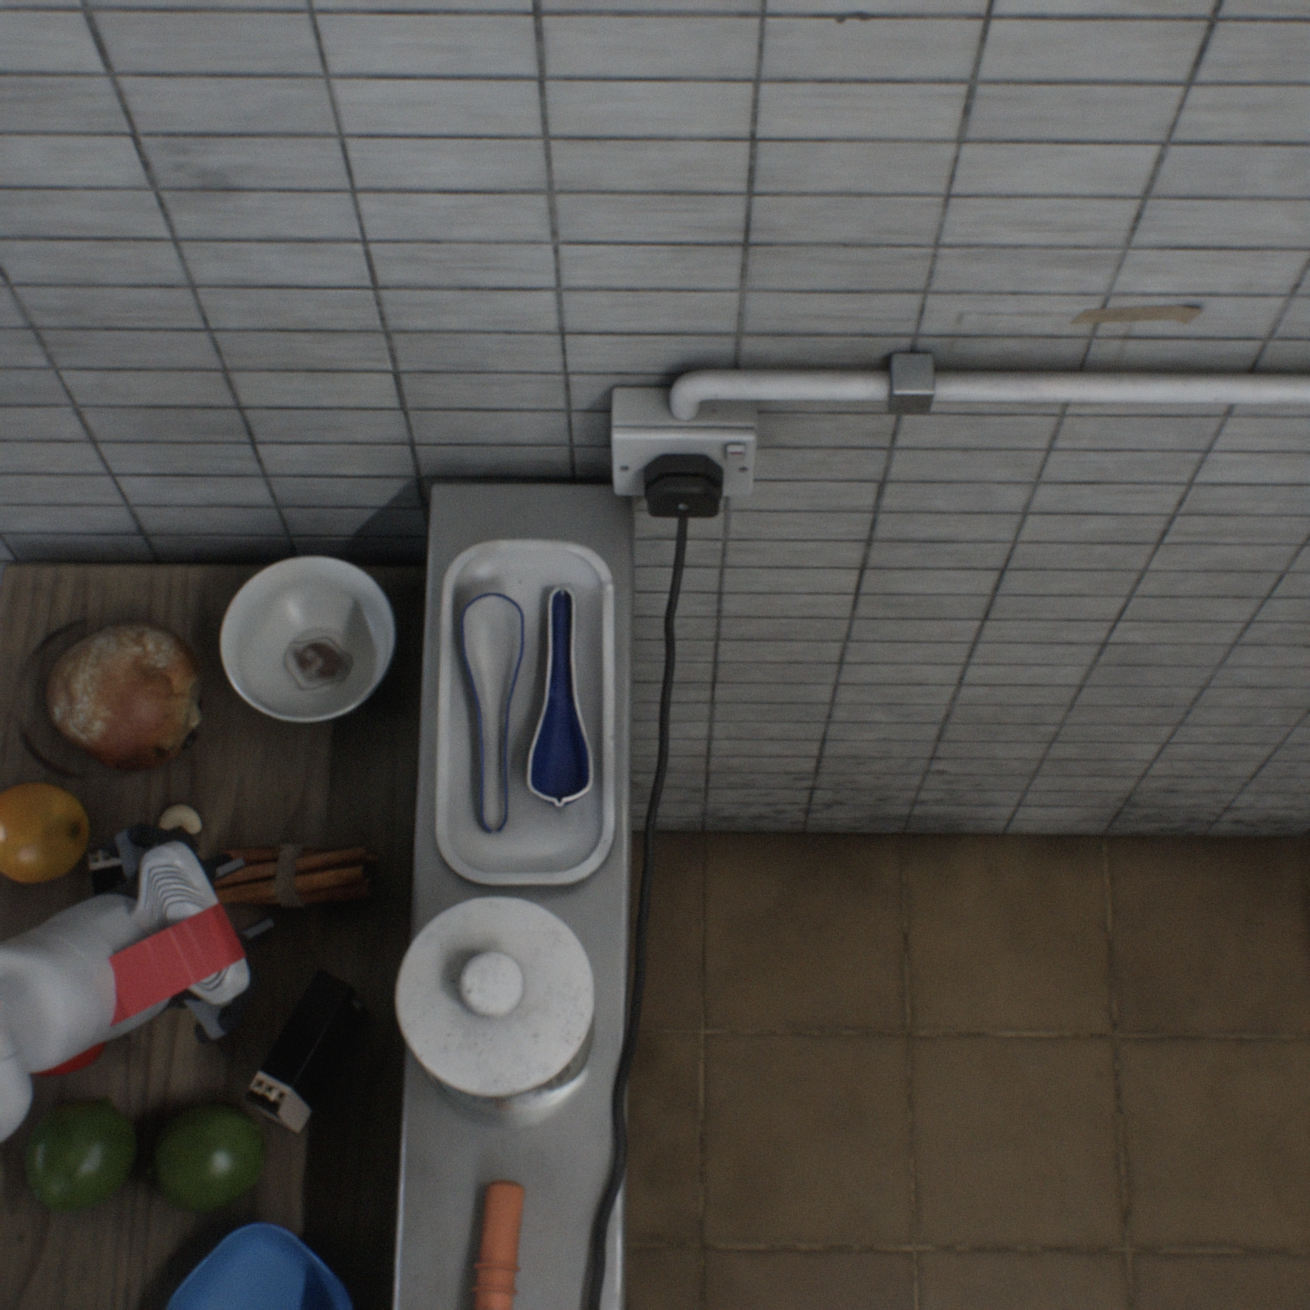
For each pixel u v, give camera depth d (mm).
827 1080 2195
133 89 1070
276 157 1124
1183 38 1025
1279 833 2266
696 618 1719
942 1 1001
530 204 1163
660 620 1723
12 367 1339
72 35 1030
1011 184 1141
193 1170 1381
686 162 1125
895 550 1590
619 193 1153
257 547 1595
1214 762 2049
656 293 1249
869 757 2044
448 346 1310
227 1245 1387
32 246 1207
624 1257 1289
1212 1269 2136
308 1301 1406
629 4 1005
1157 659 1795
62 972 1168
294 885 1469
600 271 1227
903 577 1637
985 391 1308
